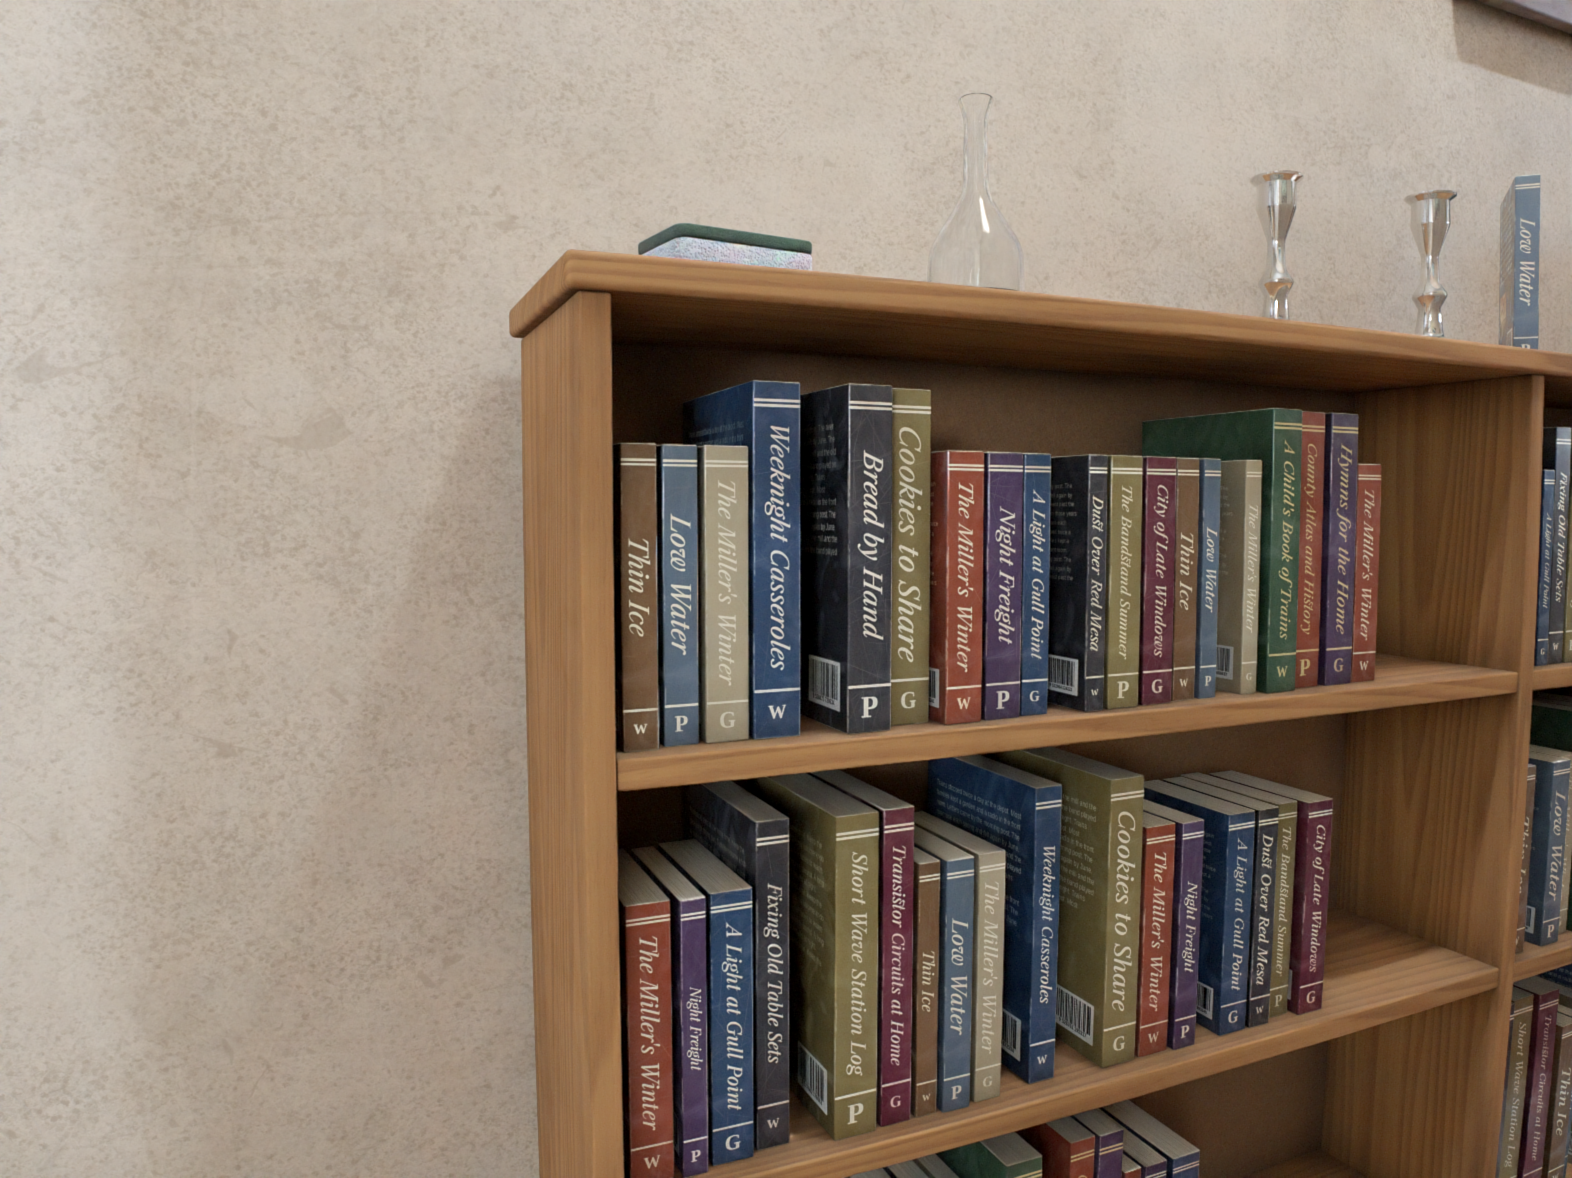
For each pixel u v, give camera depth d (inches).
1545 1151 39.23
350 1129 28.80
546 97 29.24
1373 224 41.90
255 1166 27.88
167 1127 26.98
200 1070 27.24
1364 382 37.75
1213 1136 40.43
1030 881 29.04
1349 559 32.86
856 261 33.18
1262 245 39.63
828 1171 26.04
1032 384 35.07
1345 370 34.59
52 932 25.74
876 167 33.26
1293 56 39.78
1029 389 35.03
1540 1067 38.53
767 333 28.07
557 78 29.33
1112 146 36.70
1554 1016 38.64
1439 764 38.07
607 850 23.27
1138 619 29.34
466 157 28.53
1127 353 31.39
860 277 24.57
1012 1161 28.97
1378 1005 33.62
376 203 27.73
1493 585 36.08
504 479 29.45
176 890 26.81
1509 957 36.01
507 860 30.09
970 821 31.66
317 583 27.74
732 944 25.41
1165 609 29.78
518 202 29.14
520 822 30.17
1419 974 35.76
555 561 25.14
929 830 30.17
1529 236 37.81
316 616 27.78
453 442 28.87
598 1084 23.49
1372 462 40.35
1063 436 35.67
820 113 32.42
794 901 28.50
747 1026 25.69
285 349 27.10
